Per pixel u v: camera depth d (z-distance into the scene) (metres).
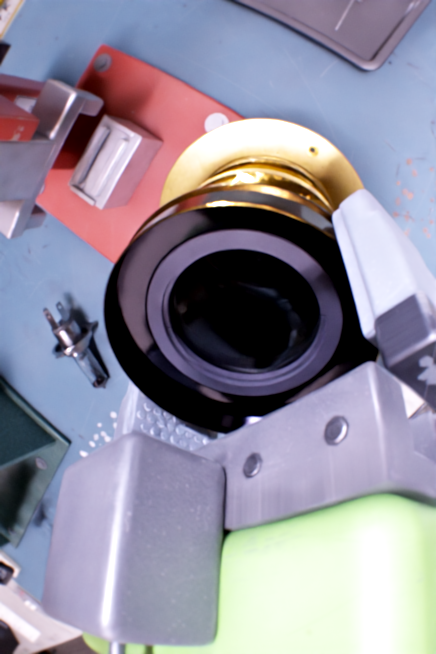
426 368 0.061
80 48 0.269
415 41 0.201
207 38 0.243
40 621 0.727
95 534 0.053
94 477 0.063
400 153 0.235
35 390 0.402
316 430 0.060
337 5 0.204
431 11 0.186
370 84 0.224
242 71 0.246
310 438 0.060
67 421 0.401
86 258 0.330
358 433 0.053
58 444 0.408
